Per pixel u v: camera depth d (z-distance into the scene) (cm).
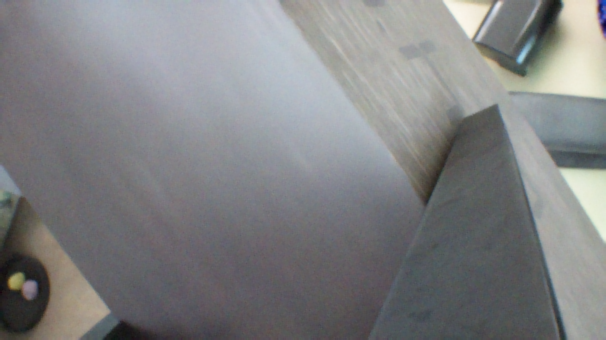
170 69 9.7
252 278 10.3
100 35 9.8
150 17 9.5
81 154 10.6
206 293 10.7
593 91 47.5
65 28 10.0
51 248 195.5
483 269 6.0
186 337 11.1
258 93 9.3
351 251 9.7
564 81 48.7
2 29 10.4
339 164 9.3
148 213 10.6
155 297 11.1
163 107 9.9
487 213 7.3
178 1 9.3
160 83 9.8
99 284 11.4
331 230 9.7
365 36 10.9
